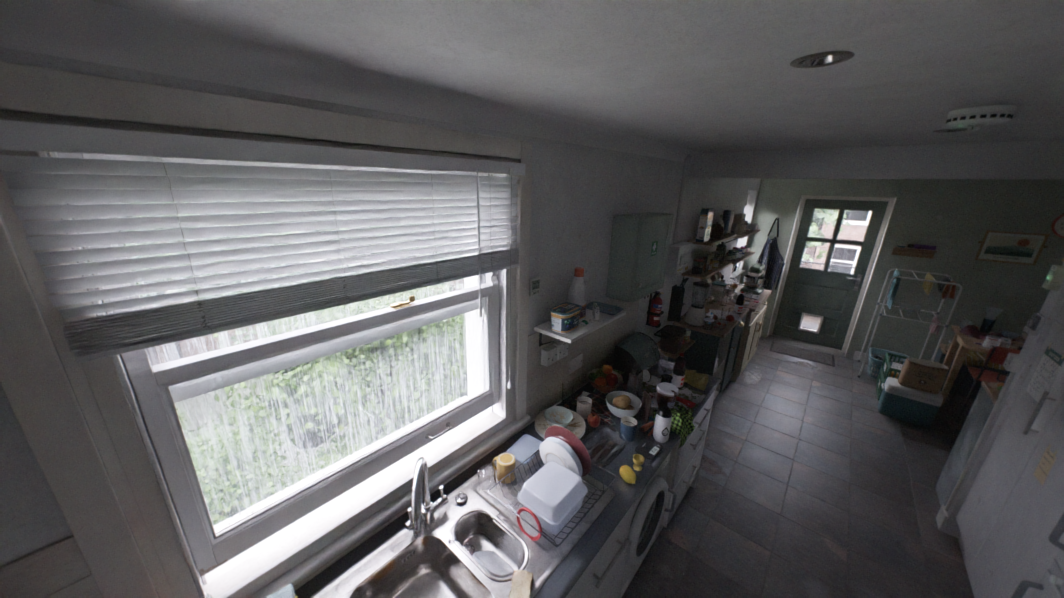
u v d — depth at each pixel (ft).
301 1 1.814
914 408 11.163
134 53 2.133
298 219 2.907
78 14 1.908
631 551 5.616
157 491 2.659
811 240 16.180
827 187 14.906
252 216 2.658
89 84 2.007
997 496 6.288
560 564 3.909
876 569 6.898
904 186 13.468
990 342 10.837
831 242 15.740
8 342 1.991
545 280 5.712
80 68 2.012
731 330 11.500
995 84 2.951
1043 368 6.044
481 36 2.200
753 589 6.511
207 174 2.445
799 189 15.519
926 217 13.269
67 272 2.087
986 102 3.536
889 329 14.580
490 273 4.989
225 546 3.198
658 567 6.855
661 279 7.926
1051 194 11.411
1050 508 5.040
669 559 7.006
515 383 5.676
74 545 2.385
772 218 16.375
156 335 2.407
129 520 2.576
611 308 6.660
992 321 12.760
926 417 11.030
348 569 3.802
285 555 3.527
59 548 2.337
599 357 7.731
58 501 2.261
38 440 2.147
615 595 5.355
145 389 2.584
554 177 5.325
